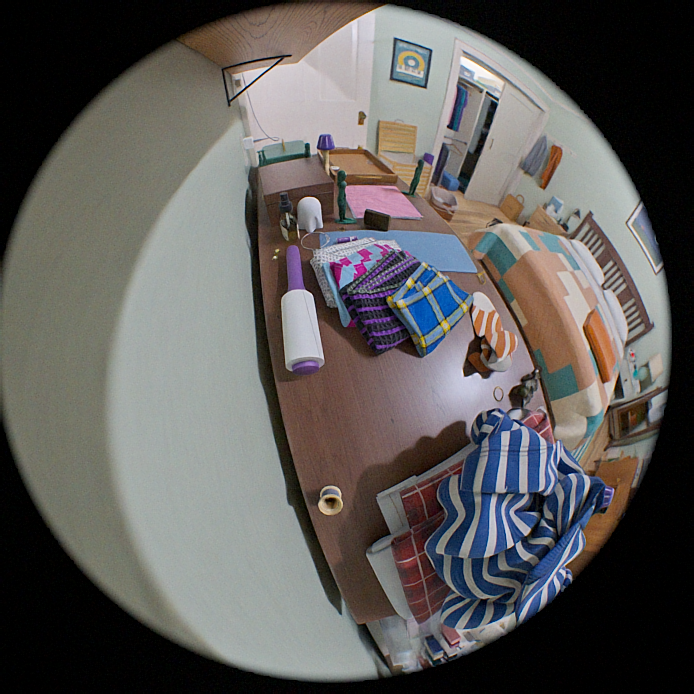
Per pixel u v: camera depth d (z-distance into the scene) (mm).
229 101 224
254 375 276
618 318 600
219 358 177
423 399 267
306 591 116
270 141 1081
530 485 90
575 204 878
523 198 1693
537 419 193
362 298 273
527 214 1786
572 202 910
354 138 1169
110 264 54
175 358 107
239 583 57
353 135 1143
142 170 62
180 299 124
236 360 221
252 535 108
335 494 196
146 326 83
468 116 1156
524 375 274
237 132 351
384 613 114
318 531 195
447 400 265
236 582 56
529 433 121
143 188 69
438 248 384
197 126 122
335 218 420
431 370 283
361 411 263
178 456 80
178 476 73
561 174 833
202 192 168
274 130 997
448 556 108
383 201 451
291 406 265
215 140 192
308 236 393
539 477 90
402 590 119
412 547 135
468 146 1527
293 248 345
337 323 313
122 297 64
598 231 682
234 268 280
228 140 267
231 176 299
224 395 167
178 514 57
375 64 543
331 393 272
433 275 305
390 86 755
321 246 376
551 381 808
